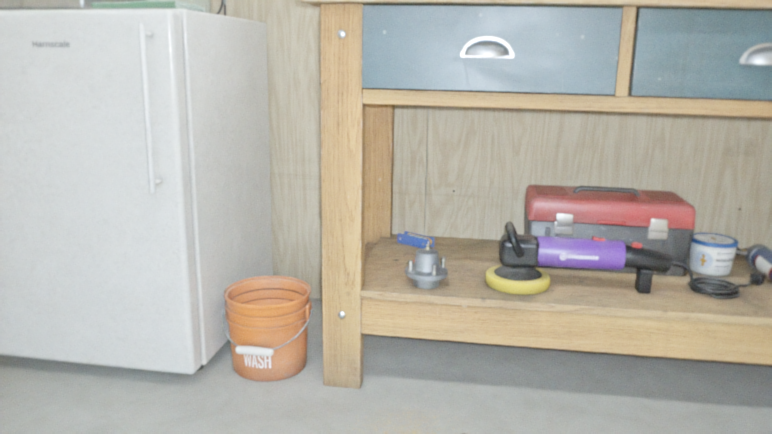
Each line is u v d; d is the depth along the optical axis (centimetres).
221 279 159.8
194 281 144.4
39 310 148.6
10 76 135.3
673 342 136.6
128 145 135.0
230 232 164.0
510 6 123.3
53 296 147.0
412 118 187.9
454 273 156.7
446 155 189.1
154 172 135.6
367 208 186.1
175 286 141.5
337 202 139.8
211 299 154.3
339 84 133.5
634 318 136.7
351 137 135.8
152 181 131.5
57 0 145.7
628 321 137.0
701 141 177.3
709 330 134.8
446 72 128.1
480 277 154.2
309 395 147.0
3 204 143.2
